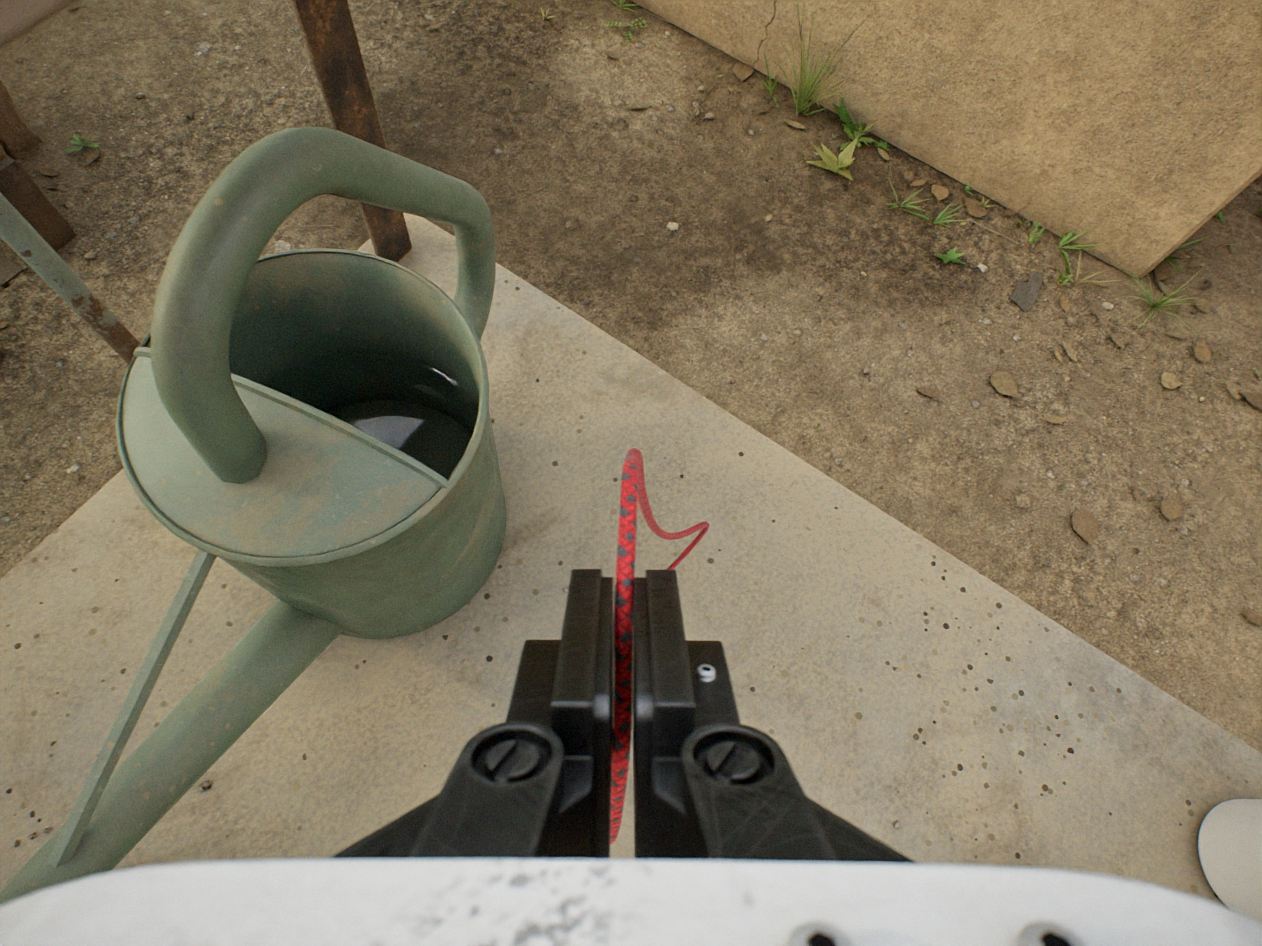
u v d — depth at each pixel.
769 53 1.736
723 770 0.086
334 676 0.432
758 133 1.719
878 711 0.450
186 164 1.558
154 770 0.312
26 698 0.415
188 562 0.450
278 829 0.401
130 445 0.298
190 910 0.051
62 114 1.581
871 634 0.467
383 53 1.722
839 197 1.666
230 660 0.360
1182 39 1.271
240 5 1.743
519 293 0.543
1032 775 0.443
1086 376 1.536
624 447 0.503
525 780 0.083
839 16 1.577
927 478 1.421
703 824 0.077
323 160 0.248
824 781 0.432
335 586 0.329
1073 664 0.472
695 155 1.681
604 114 1.705
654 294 1.531
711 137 1.704
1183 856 0.432
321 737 0.420
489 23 1.785
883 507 1.390
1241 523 1.436
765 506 0.494
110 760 0.281
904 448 1.440
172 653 0.430
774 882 0.053
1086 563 1.377
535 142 1.657
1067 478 1.441
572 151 1.657
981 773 0.441
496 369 0.517
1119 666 0.474
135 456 0.296
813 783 0.431
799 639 0.462
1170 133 1.387
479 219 0.388
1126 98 1.385
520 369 0.518
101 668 0.424
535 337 0.529
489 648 0.445
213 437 0.255
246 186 0.227
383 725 0.425
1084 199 1.571
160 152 1.564
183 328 0.225
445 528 0.336
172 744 0.321
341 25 0.382
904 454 1.436
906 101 1.633
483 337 0.526
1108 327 1.585
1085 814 0.437
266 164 0.232
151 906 0.051
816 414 1.454
